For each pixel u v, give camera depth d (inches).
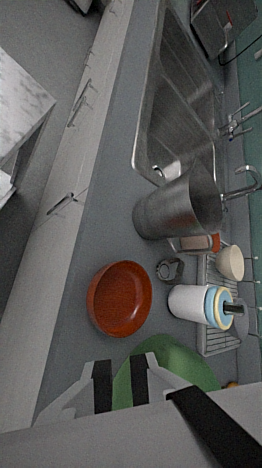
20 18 45.67
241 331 18.80
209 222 13.36
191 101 36.89
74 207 17.42
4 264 35.78
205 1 27.58
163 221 11.91
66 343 9.66
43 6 50.73
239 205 29.12
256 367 21.58
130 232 14.05
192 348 17.23
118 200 13.71
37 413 8.78
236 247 20.52
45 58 48.70
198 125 27.23
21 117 15.75
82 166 19.85
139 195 15.41
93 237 11.75
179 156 33.11
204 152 30.52
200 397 2.20
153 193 12.99
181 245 18.18
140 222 13.64
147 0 21.72
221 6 27.63
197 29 30.31
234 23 29.17
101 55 34.62
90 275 11.20
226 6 27.58
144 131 17.14
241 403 2.11
